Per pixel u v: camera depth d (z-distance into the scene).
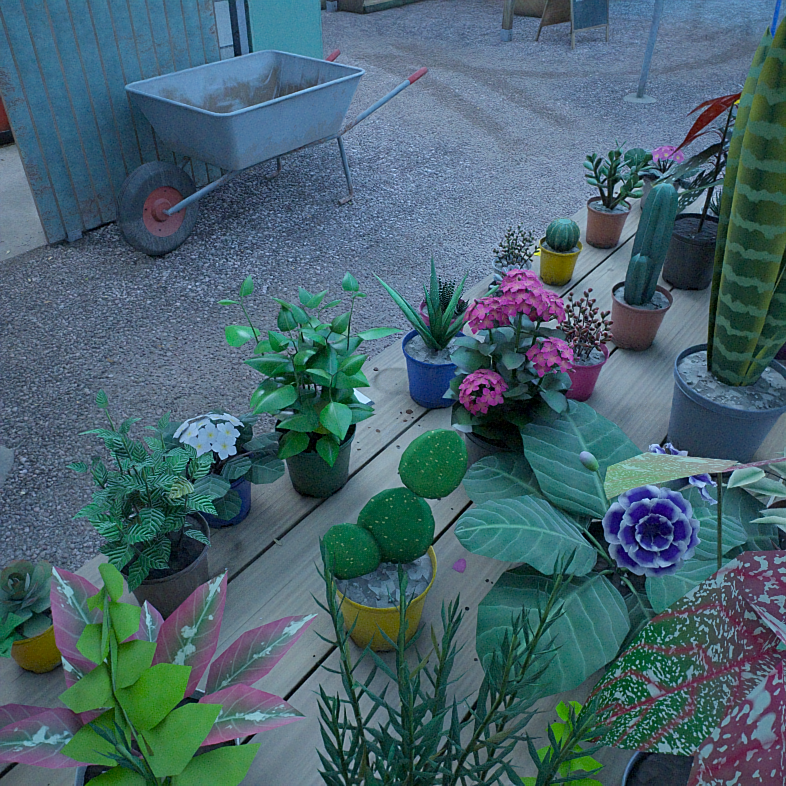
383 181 3.658
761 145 0.691
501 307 0.770
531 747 0.328
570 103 4.753
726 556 0.697
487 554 0.641
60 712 0.487
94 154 3.027
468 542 0.659
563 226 1.263
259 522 0.862
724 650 0.378
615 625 0.617
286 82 3.396
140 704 0.313
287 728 0.663
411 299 2.729
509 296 0.738
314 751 0.646
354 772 0.364
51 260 2.949
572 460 0.747
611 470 0.492
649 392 1.069
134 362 2.391
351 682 0.395
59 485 1.936
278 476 0.792
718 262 0.836
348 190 3.559
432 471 0.619
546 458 0.745
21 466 1.994
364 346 2.470
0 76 2.622
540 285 0.816
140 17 2.955
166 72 3.146
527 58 5.732
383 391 1.067
